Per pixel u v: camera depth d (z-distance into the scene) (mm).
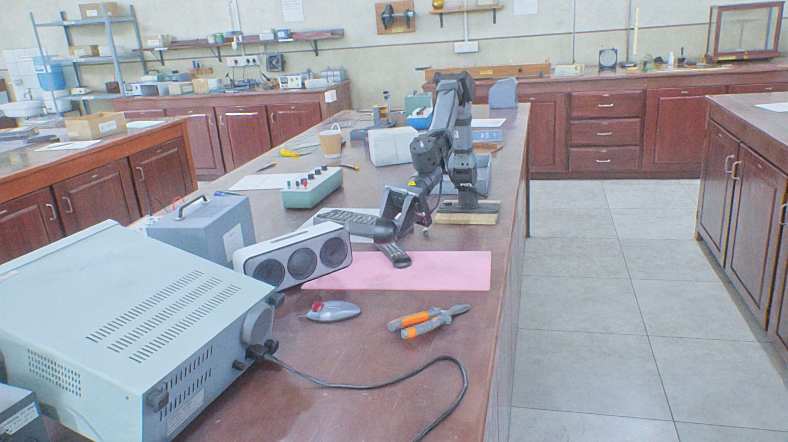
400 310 1264
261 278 1360
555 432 2154
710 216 3332
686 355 2543
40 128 4246
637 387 2363
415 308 1267
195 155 5896
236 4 6031
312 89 5372
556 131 4935
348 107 6012
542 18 5403
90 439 942
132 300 973
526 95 4894
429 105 3450
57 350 842
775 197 2416
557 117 4895
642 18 5212
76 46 6446
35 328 874
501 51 5585
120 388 810
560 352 2635
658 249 3598
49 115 7049
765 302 2505
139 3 6291
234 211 1473
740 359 2488
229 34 5346
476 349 1099
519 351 2667
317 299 1343
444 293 1323
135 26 6351
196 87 5704
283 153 2809
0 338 878
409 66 5838
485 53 5625
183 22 6246
